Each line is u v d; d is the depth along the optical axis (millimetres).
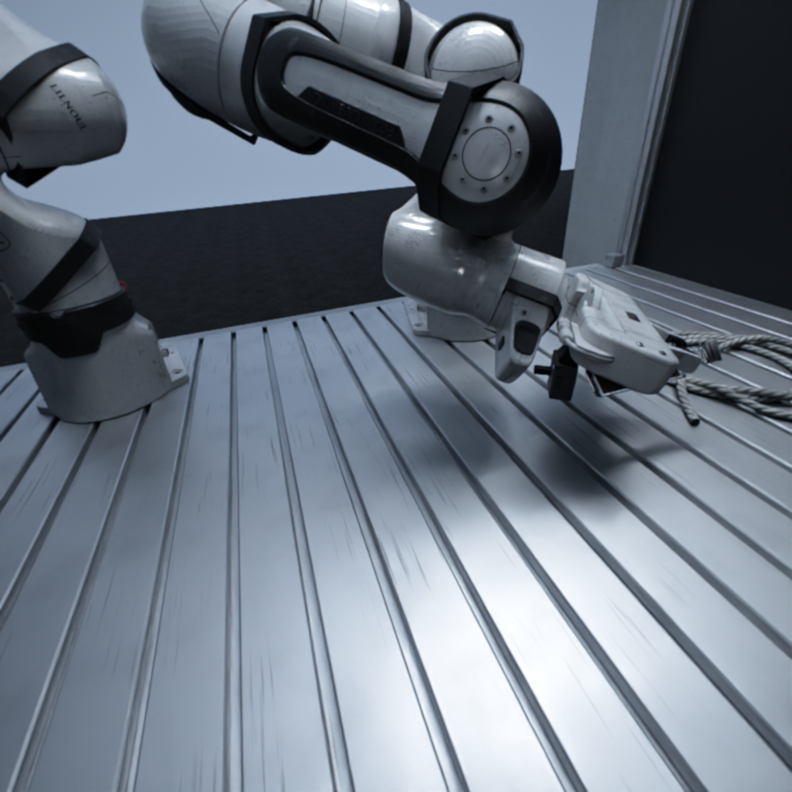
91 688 262
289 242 5346
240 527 366
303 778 219
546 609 287
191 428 501
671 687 243
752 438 423
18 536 373
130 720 248
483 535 343
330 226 6158
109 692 260
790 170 644
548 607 288
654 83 785
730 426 441
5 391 613
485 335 658
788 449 406
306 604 304
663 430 447
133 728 249
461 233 398
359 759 224
